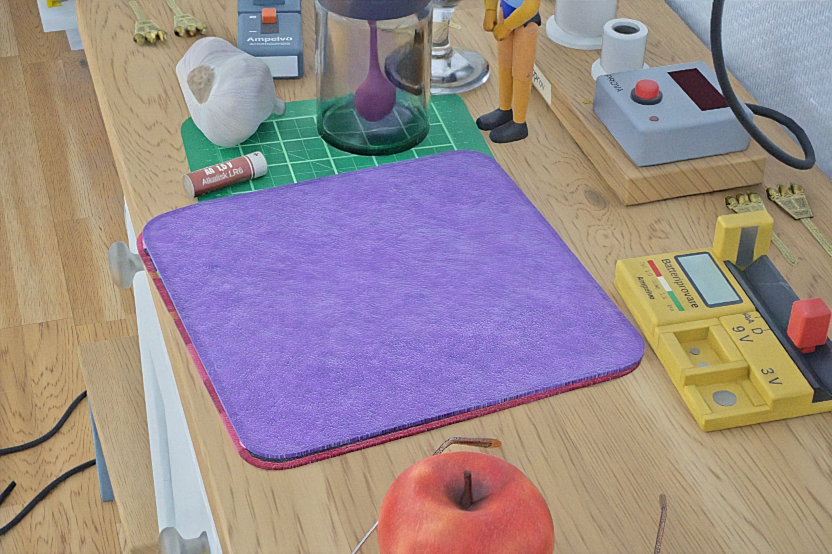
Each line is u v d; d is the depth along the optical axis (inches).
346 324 32.01
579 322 32.23
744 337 31.26
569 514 28.16
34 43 111.82
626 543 27.61
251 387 30.45
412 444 29.55
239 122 36.77
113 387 67.81
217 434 29.66
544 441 29.69
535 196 36.42
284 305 32.48
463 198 35.82
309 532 27.67
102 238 92.76
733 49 42.34
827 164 38.50
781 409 30.06
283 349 31.32
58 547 72.83
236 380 30.61
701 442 29.76
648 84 36.18
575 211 35.95
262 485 28.59
